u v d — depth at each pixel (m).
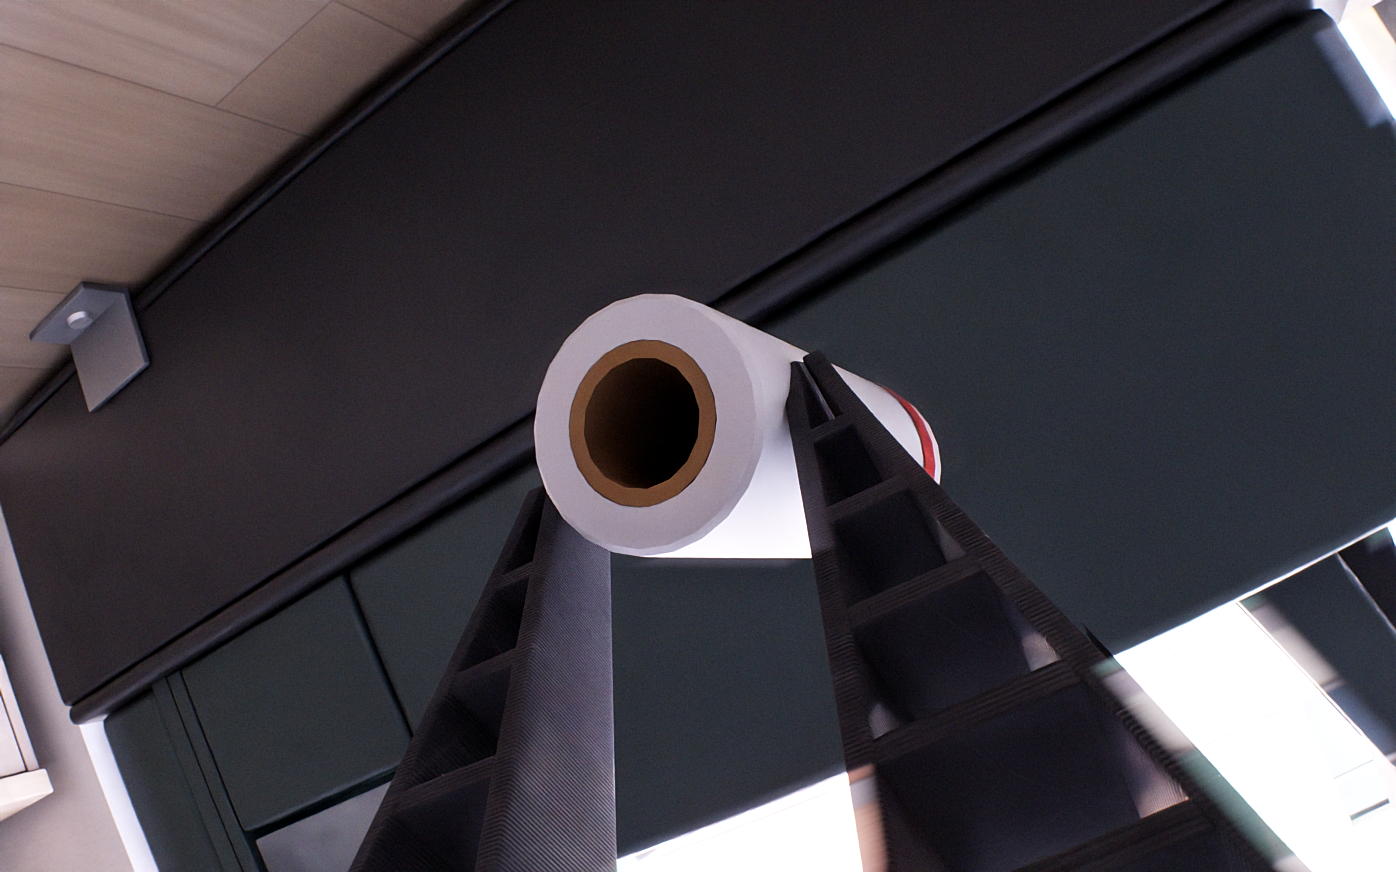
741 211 0.232
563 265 0.249
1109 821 0.060
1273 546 0.195
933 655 0.067
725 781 0.239
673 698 0.244
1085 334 0.209
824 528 0.075
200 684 0.305
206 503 0.295
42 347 0.315
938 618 0.066
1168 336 0.202
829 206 0.224
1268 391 0.195
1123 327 0.206
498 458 0.257
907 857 0.053
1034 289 0.213
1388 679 0.298
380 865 0.071
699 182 0.235
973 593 0.065
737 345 0.090
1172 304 0.202
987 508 0.217
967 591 0.065
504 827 0.067
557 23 0.249
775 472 0.092
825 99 0.224
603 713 0.088
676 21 0.237
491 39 0.257
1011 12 0.208
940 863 0.060
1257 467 0.196
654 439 0.106
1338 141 0.188
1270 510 0.195
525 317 0.253
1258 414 0.196
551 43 0.250
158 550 0.304
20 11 0.193
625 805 0.249
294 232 0.281
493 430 0.257
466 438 0.260
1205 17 0.195
